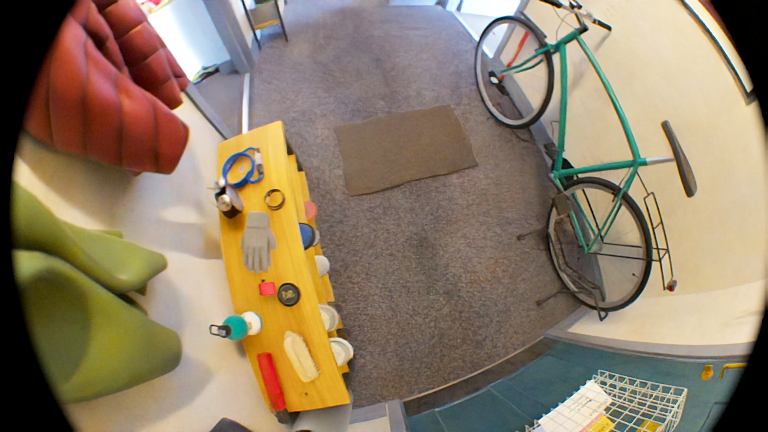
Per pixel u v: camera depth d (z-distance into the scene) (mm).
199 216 610
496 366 1024
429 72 1493
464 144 1346
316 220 1183
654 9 274
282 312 652
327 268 1026
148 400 191
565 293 1183
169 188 473
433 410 824
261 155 769
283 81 1395
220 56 1232
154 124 261
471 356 1069
